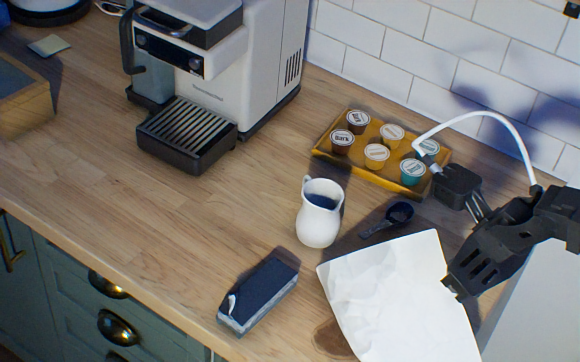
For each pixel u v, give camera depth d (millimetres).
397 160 1285
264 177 1233
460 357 943
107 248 1093
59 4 1478
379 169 1261
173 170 1226
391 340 956
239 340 998
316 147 1276
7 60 1275
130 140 1270
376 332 964
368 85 1437
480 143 1348
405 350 950
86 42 1468
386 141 1290
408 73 1364
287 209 1184
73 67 1405
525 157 794
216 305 1037
